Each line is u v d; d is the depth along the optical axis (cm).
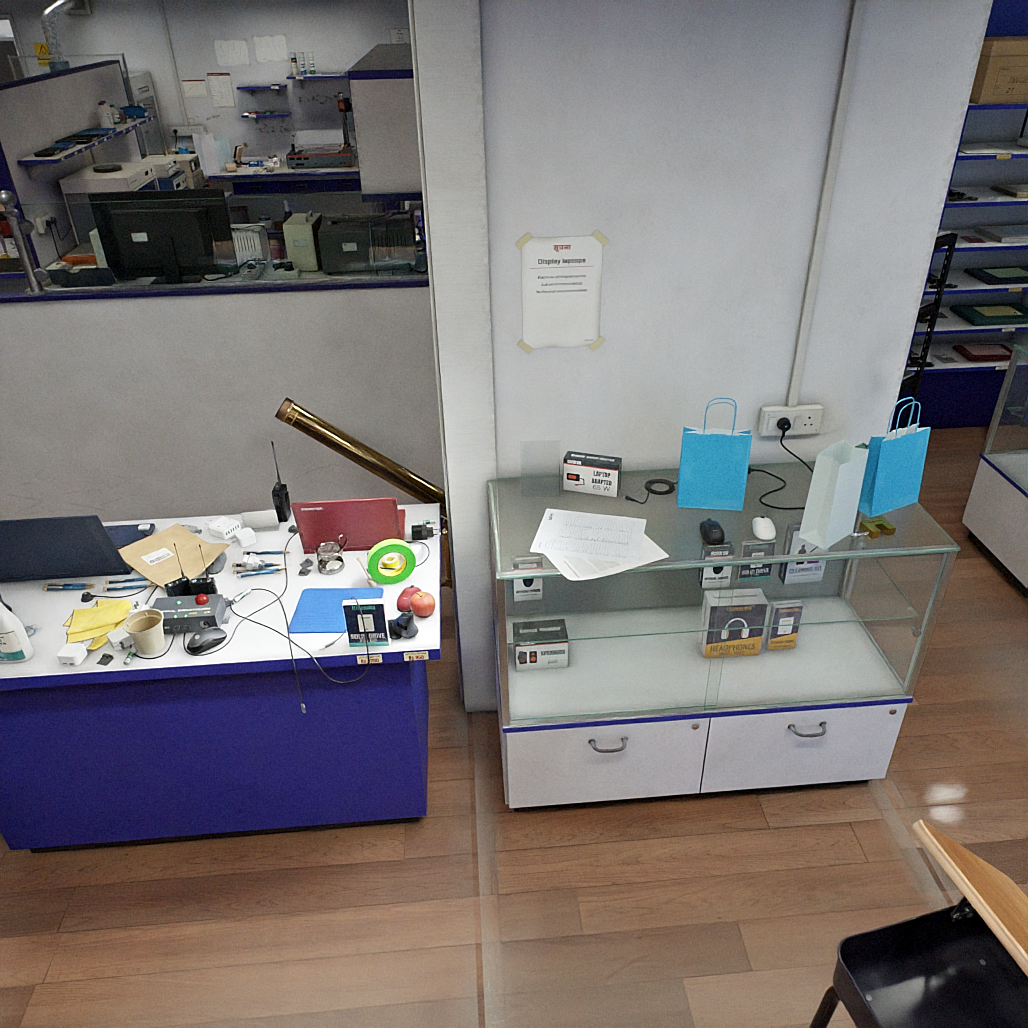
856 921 231.6
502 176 206.4
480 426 240.6
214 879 245.1
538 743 241.8
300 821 251.8
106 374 343.0
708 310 229.3
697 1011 211.9
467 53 190.6
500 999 215.0
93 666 205.4
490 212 210.6
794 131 206.7
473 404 236.7
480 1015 211.7
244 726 229.5
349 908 236.8
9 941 229.9
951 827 256.8
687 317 229.8
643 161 207.4
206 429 359.6
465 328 224.8
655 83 198.3
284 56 786.3
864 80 202.0
